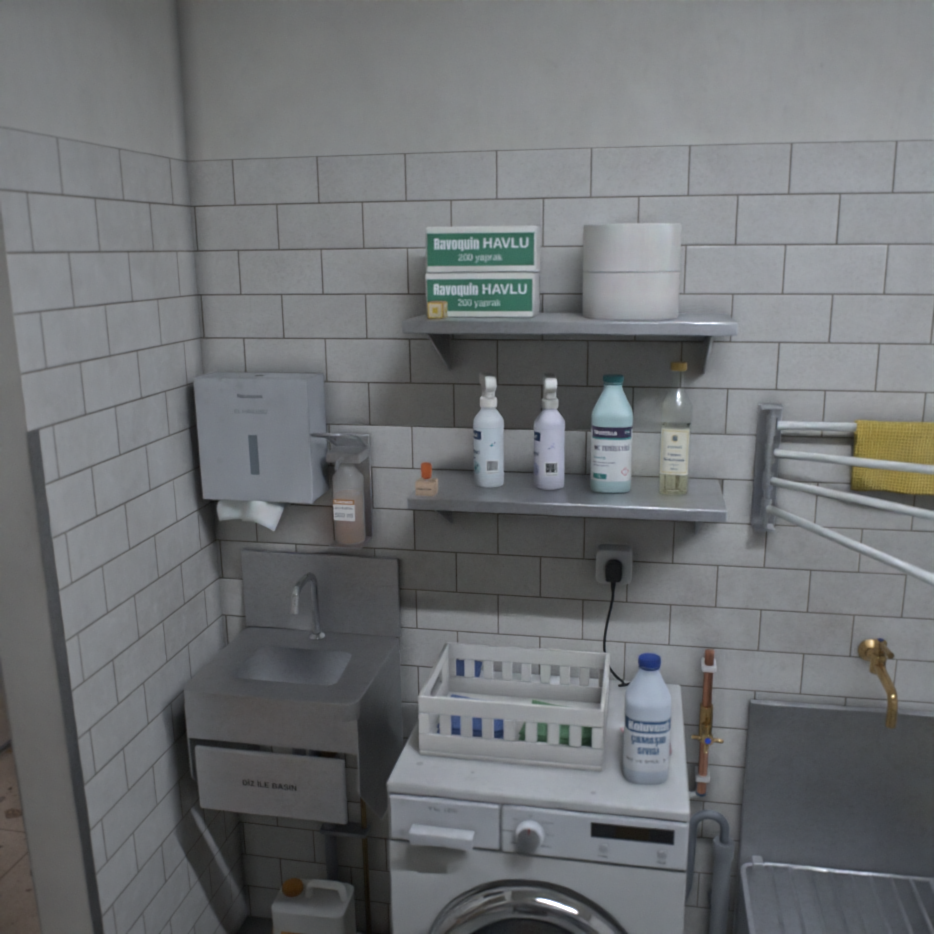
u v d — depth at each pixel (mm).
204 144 2038
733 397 1951
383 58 1923
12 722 1700
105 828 1817
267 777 1951
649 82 1838
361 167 1985
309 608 2243
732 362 1935
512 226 1798
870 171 1800
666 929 1677
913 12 1722
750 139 1828
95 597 1762
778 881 2157
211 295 2117
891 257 1829
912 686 2023
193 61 1999
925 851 2084
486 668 2010
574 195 1916
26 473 1569
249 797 1972
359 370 2093
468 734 1771
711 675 2056
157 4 1902
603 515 1805
